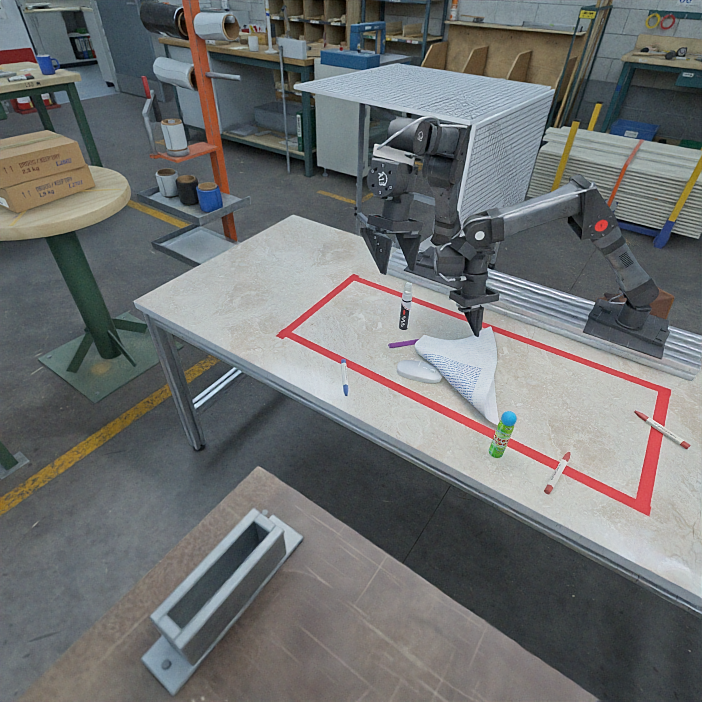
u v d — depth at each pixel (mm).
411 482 1675
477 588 1394
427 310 1297
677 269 2923
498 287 1324
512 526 1552
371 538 1508
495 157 1991
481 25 4840
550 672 476
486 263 1045
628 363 1141
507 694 461
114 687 458
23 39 5250
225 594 467
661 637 1303
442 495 1636
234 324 1226
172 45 4139
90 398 1939
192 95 4330
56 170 1562
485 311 1299
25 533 1494
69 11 7323
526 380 1086
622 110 4669
